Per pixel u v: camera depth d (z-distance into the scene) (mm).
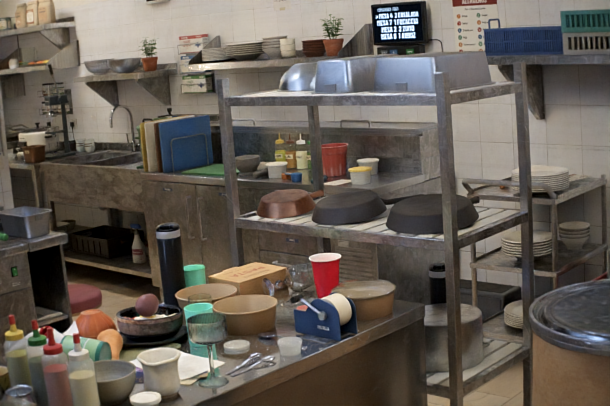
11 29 7656
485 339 3100
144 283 6680
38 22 7349
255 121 5997
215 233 5442
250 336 2498
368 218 2937
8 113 8227
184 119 5751
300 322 2480
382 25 5228
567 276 4809
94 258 6664
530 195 2916
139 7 6727
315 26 5655
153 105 6801
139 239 6408
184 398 2083
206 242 5509
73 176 6493
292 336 2474
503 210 2975
